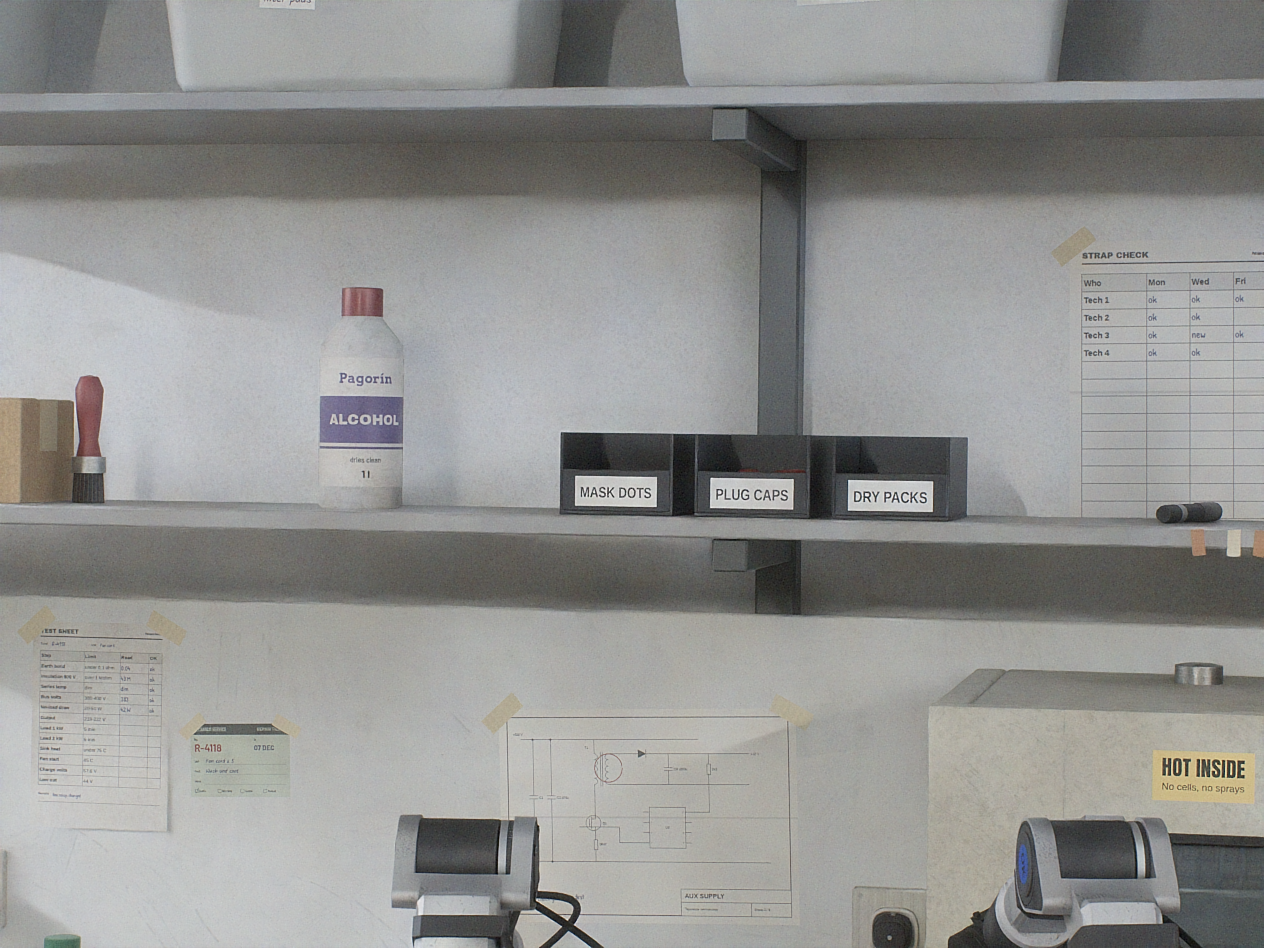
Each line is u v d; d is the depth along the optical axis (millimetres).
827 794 2864
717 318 2960
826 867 2865
